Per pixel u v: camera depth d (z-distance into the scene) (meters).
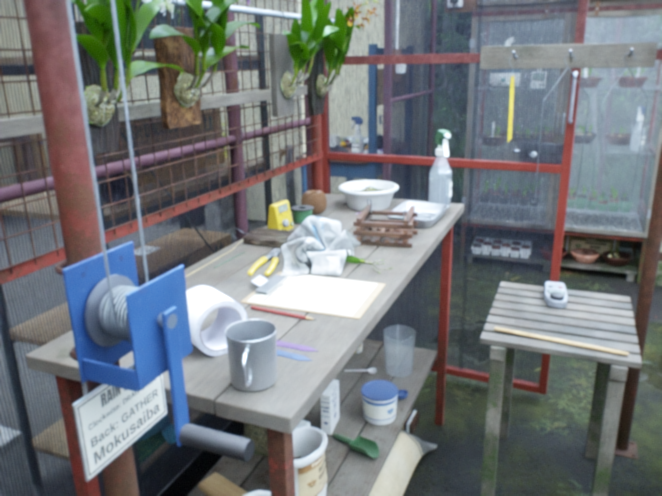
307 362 0.969
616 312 1.746
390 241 1.556
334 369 0.965
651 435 2.136
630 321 1.686
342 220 1.816
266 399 0.866
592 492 1.617
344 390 1.916
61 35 0.599
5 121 0.885
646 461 2.000
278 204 1.681
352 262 1.428
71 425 1.064
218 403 0.865
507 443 2.108
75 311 0.647
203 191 1.804
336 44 1.784
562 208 2.111
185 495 1.873
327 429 1.688
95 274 0.670
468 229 2.289
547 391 2.429
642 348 1.930
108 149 1.060
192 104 1.257
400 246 1.545
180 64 1.221
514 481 1.920
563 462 2.004
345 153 2.424
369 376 1.998
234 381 0.889
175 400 0.683
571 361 2.662
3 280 0.986
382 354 2.144
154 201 1.598
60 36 0.598
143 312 0.635
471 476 1.947
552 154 2.077
